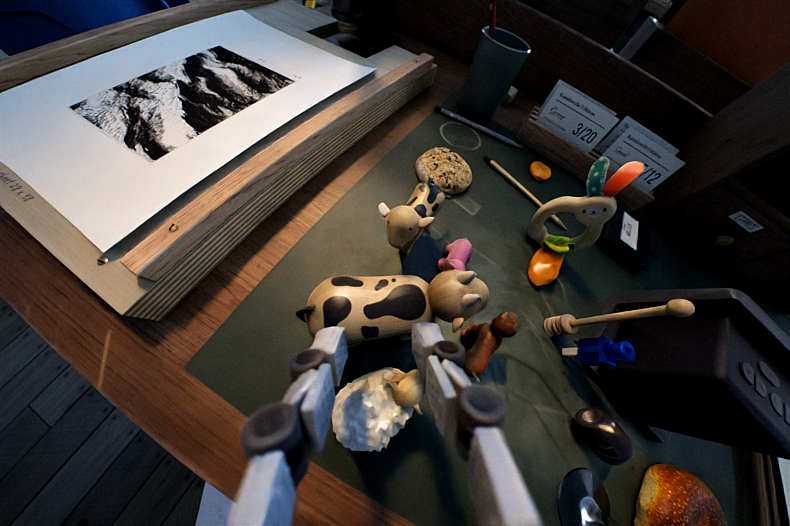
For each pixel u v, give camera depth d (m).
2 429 0.536
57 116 0.164
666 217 0.309
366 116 0.244
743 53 0.383
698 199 0.269
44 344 0.642
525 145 0.326
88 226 0.134
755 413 0.106
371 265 0.198
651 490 0.152
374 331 0.116
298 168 0.198
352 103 0.217
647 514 0.144
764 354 0.124
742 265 0.295
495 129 0.327
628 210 0.290
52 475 0.528
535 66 0.366
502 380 0.180
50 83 0.173
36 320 0.131
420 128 0.291
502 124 0.339
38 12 0.400
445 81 0.363
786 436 0.102
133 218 0.140
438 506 0.138
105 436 0.593
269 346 0.158
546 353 0.197
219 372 0.144
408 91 0.295
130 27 0.214
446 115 0.314
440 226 0.230
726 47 0.390
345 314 0.108
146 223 0.146
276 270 0.181
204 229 0.146
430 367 0.069
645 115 0.338
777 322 0.295
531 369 0.188
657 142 0.274
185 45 0.232
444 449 0.152
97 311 0.142
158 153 0.169
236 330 0.157
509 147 0.315
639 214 0.321
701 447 0.188
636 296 0.201
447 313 0.116
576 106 0.271
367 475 0.138
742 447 0.121
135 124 0.177
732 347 0.120
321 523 0.124
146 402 0.129
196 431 0.129
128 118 0.178
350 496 0.132
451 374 0.063
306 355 0.070
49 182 0.141
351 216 0.215
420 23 0.396
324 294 0.112
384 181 0.240
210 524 0.213
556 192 0.294
